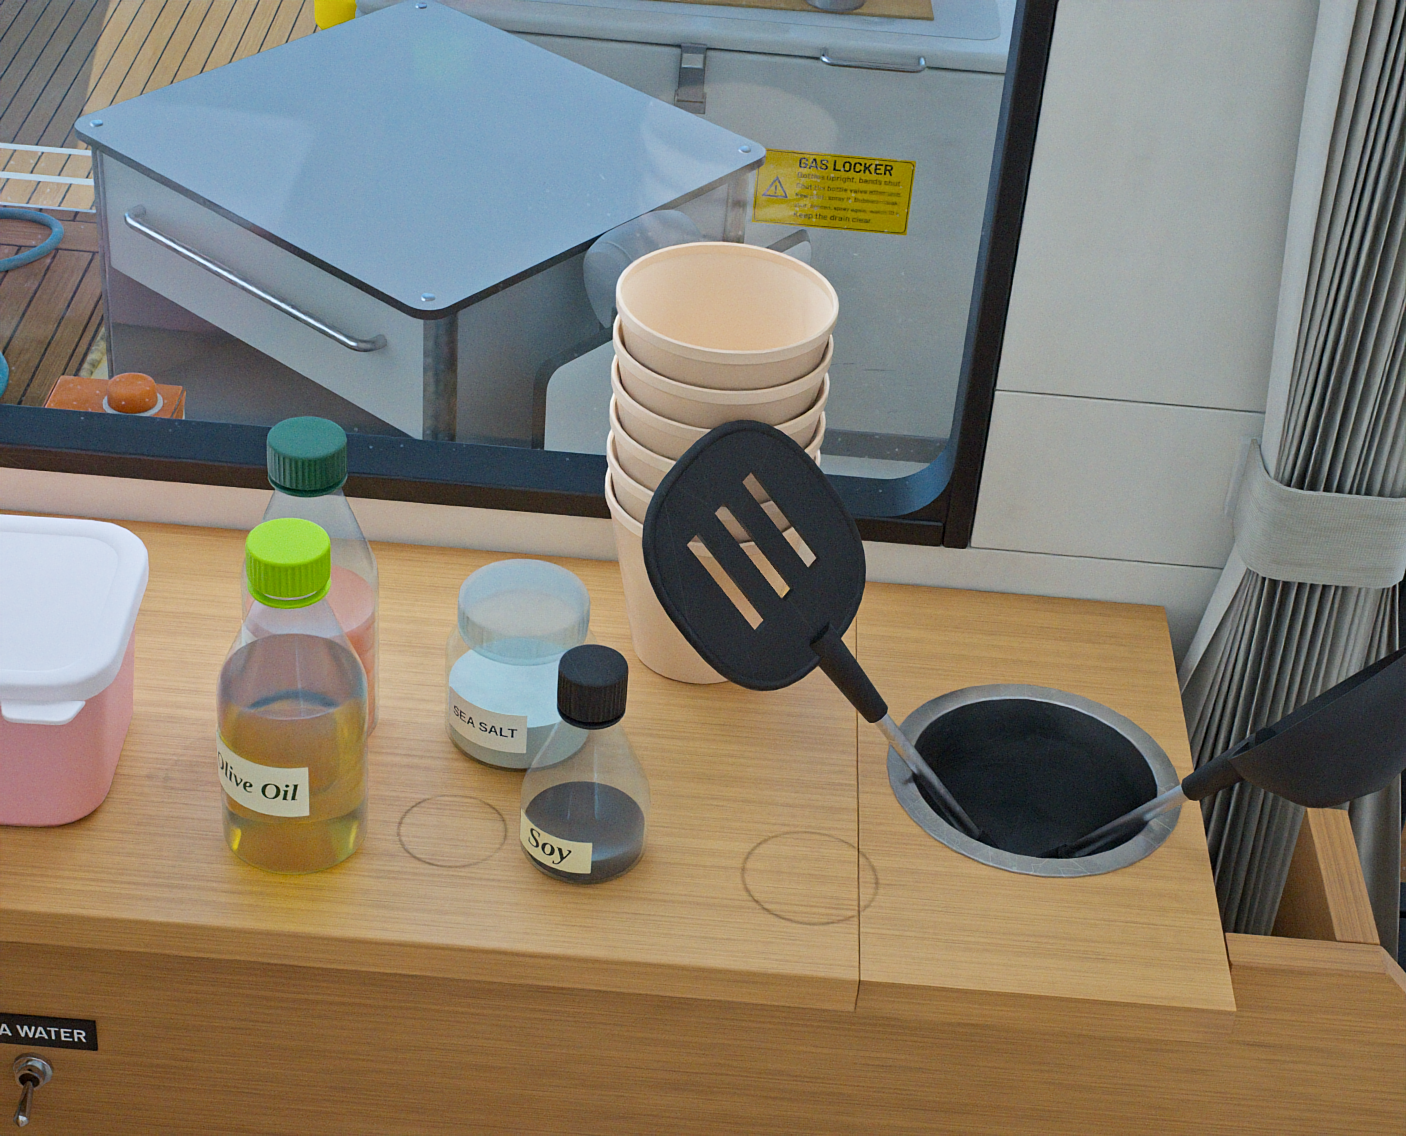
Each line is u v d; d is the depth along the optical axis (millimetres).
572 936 976
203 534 1174
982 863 1027
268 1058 1050
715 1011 1023
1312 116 1013
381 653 1111
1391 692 923
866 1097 1048
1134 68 1032
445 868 1002
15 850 992
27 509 1182
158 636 1109
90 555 1018
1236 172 1056
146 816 1014
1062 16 1020
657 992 977
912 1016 979
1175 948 995
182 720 1064
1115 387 1119
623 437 1042
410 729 1070
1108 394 1121
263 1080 1058
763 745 1079
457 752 1060
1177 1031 977
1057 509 1157
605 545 1179
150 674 1087
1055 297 1094
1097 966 984
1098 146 1052
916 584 1185
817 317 1049
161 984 1028
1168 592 1181
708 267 1068
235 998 1031
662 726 1084
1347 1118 1043
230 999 1031
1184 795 1027
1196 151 1052
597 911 988
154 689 1079
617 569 1176
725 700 1102
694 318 1075
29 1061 1052
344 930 970
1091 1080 1037
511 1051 1042
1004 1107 1048
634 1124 1064
